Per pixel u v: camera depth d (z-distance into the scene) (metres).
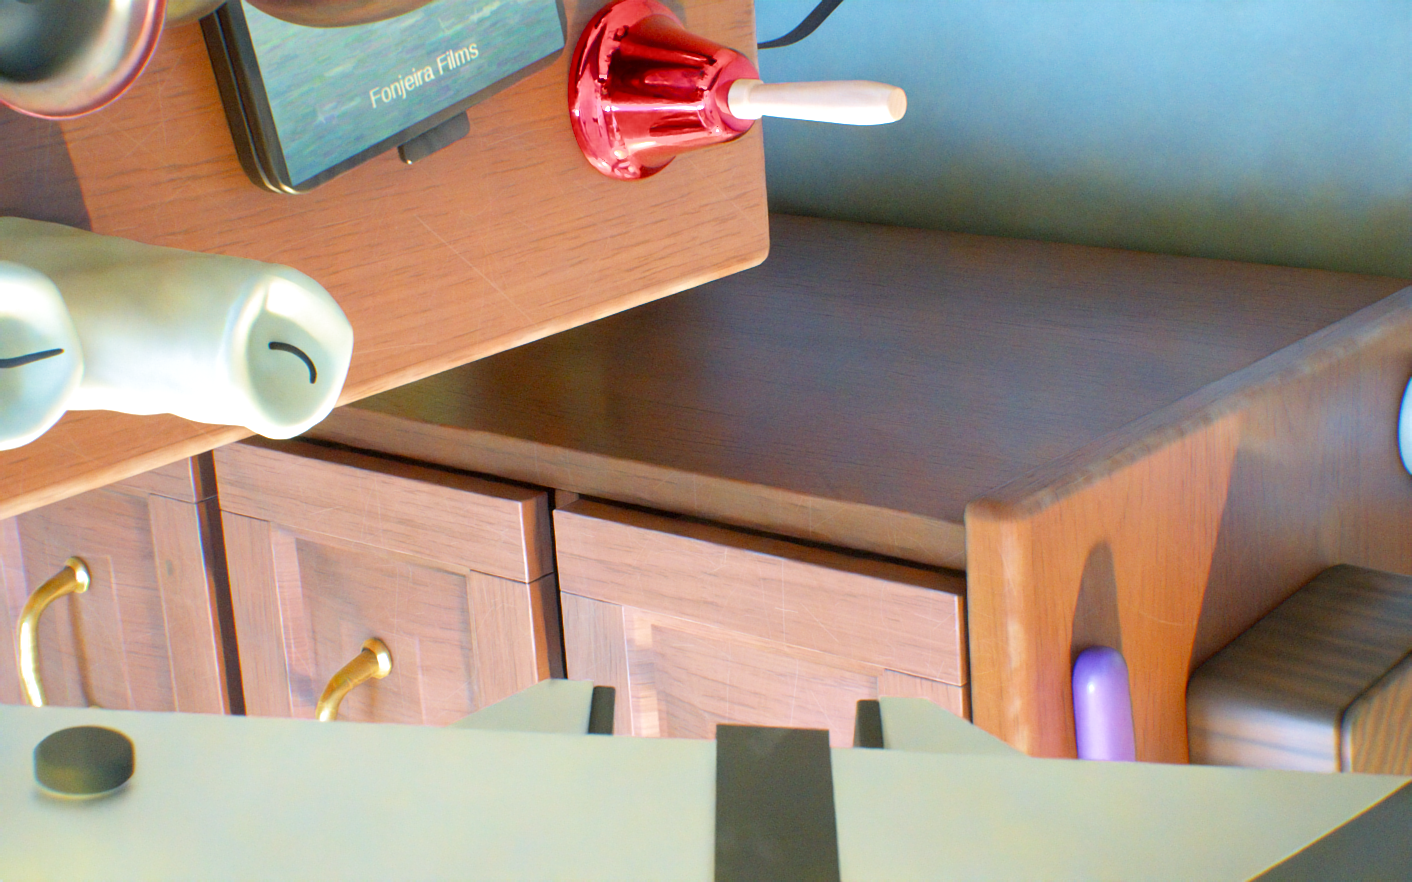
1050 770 0.166
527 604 1.213
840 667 1.101
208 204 0.776
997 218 1.594
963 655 1.051
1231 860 0.157
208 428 0.787
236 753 0.163
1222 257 1.498
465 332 0.866
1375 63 1.405
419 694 1.285
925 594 1.052
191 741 0.164
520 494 1.210
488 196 0.866
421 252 0.845
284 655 1.348
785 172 1.695
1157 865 0.156
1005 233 1.593
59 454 0.747
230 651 1.396
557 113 0.886
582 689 0.218
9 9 0.624
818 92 0.852
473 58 0.829
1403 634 1.144
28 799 0.156
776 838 0.153
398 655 1.288
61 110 0.597
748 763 0.163
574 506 1.186
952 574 1.130
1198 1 1.465
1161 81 1.494
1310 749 1.097
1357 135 1.423
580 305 0.907
